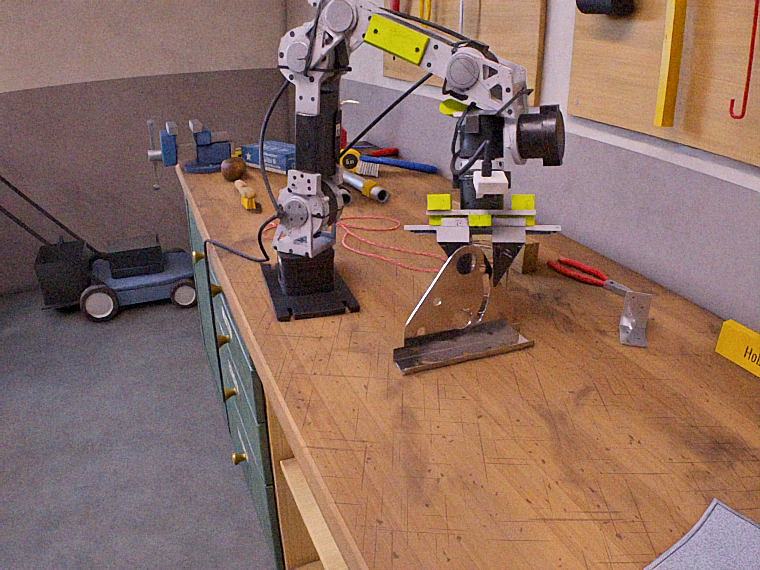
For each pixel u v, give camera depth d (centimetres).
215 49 290.5
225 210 136.0
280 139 324.9
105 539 148.0
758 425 61.9
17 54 249.5
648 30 89.7
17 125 263.0
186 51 284.8
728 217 84.4
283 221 87.9
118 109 282.2
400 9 172.3
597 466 57.1
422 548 47.8
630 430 62.4
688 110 85.9
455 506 52.4
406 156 190.2
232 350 130.3
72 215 293.2
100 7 257.9
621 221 107.3
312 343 79.9
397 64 180.9
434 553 47.3
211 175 168.3
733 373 72.7
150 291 275.0
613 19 96.4
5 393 208.3
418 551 47.5
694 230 91.3
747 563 43.4
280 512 121.9
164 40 277.9
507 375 73.1
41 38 251.6
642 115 95.3
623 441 60.6
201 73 292.5
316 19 72.6
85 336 253.0
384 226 126.2
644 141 98.5
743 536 46.4
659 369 74.1
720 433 61.0
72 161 282.4
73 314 272.5
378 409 66.3
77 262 259.5
